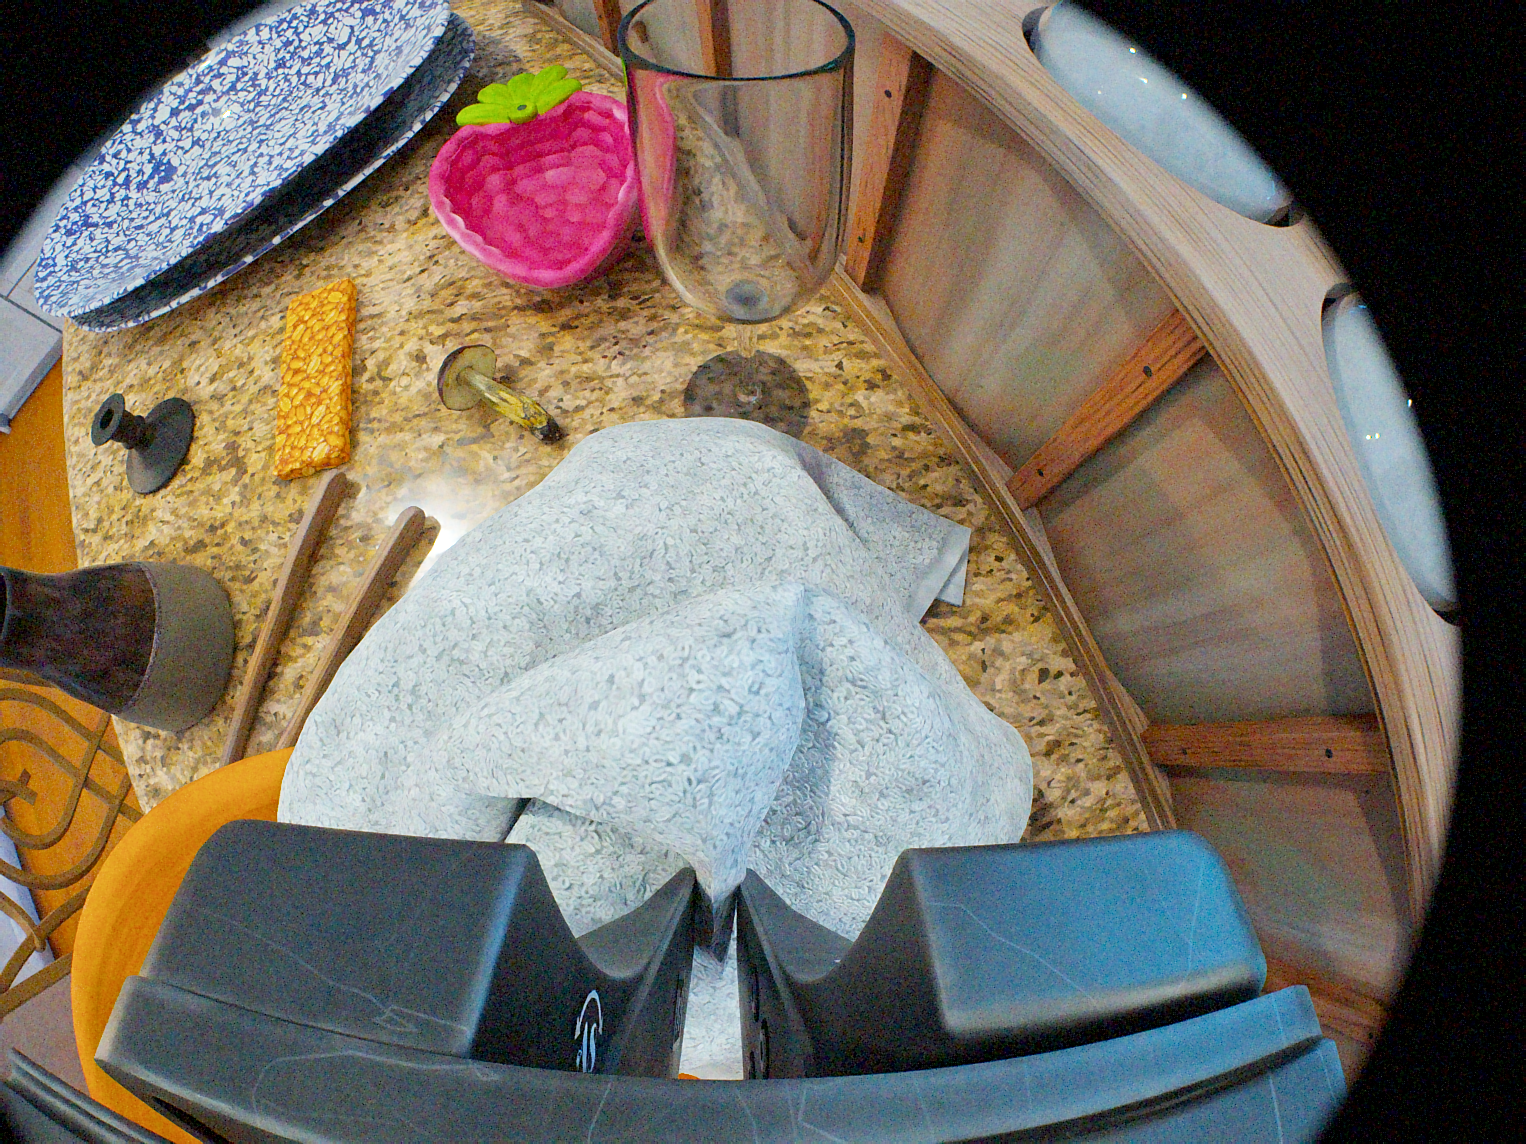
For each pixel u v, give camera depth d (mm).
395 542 311
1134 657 253
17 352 1277
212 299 359
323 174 348
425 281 340
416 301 339
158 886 187
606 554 169
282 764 178
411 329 338
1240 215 108
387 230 346
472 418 330
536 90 282
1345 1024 150
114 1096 188
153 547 347
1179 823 269
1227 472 151
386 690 165
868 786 134
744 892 117
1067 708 294
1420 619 97
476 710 129
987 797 149
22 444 1494
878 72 166
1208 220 109
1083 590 268
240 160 351
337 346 327
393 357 337
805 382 315
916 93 166
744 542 177
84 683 243
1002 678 298
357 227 349
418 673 165
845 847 140
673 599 176
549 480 188
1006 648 299
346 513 333
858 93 194
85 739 594
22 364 1330
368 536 331
